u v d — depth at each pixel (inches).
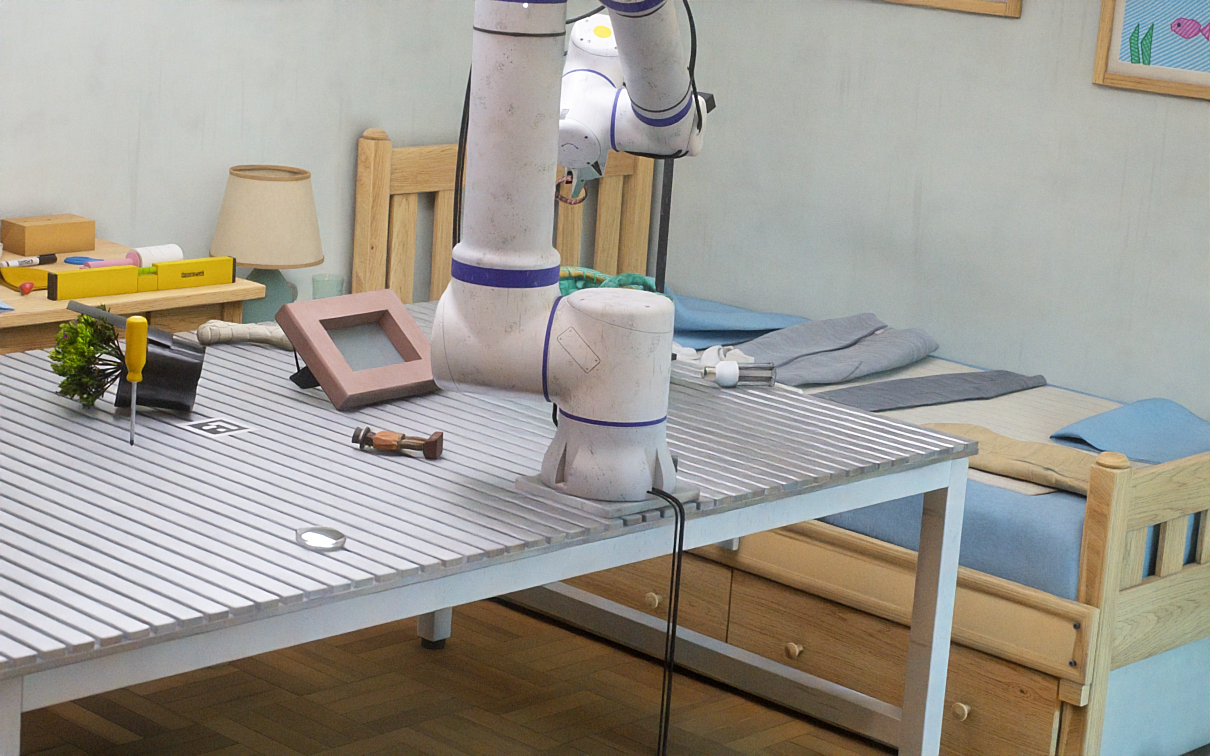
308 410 158.89
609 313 138.93
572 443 141.45
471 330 140.94
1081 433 193.34
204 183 208.91
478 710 188.46
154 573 124.58
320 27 214.47
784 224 236.27
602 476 140.27
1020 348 219.28
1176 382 208.89
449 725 185.02
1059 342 216.41
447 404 163.02
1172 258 207.79
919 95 223.67
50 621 116.51
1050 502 176.07
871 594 183.71
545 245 141.13
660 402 141.46
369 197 219.13
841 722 171.25
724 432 160.62
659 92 150.01
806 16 231.56
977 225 220.93
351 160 220.09
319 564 127.64
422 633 201.33
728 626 194.75
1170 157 206.83
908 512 181.77
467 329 141.03
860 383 210.28
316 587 123.96
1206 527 181.14
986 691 177.89
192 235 209.12
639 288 173.19
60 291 177.20
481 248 140.25
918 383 209.84
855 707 170.22
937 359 220.46
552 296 141.61
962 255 222.42
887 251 228.16
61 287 177.19
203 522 134.12
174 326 184.27
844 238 231.45
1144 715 183.20
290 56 212.75
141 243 205.51
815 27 230.97
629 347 139.32
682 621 197.82
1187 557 182.45
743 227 239.86
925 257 225.27
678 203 245.36
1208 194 204.80
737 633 193.87
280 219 202.55
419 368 164.42
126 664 116.62
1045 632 173.38
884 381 210.10
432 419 158.77
